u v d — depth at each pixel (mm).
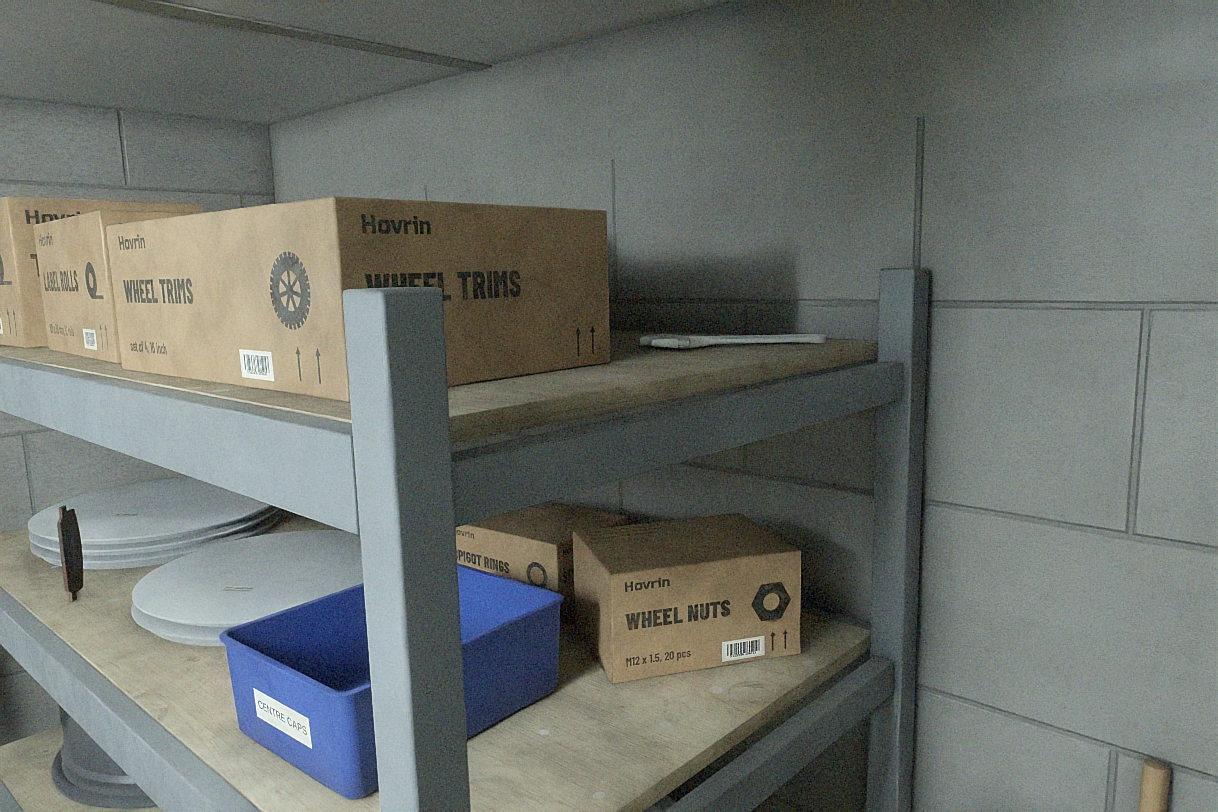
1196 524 816
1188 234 789
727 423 702
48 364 945
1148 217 809
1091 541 880
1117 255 830
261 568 1166
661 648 916
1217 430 795
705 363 791
